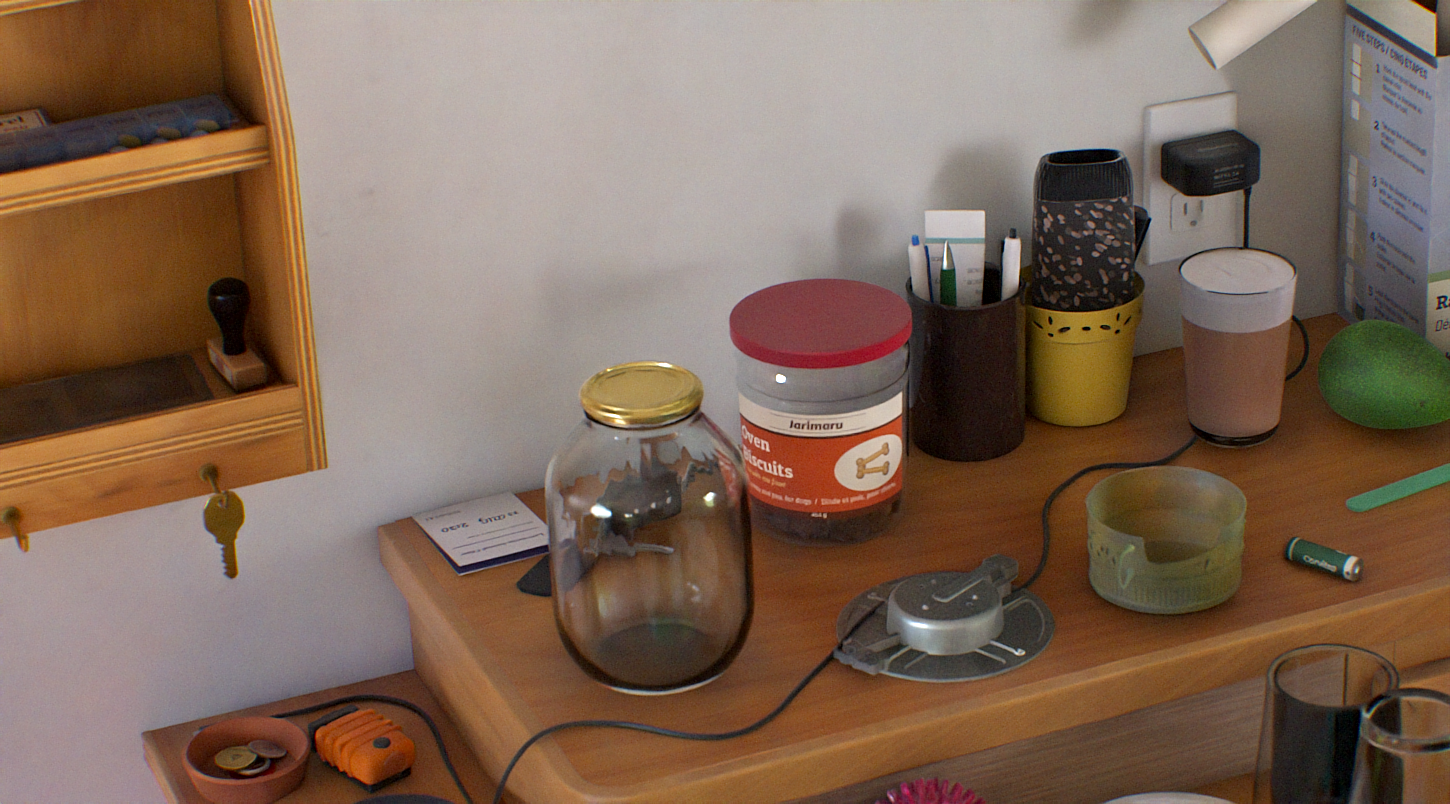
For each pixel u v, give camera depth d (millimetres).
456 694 2177
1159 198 2354
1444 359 2260
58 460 1980
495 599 2123
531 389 2224
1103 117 2315
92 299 2069
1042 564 2136
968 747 2000
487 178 2151
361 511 2210
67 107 2013
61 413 2013
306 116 2084
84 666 2173
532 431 2237
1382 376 2251
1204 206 2370
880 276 2296
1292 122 2379
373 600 2240
